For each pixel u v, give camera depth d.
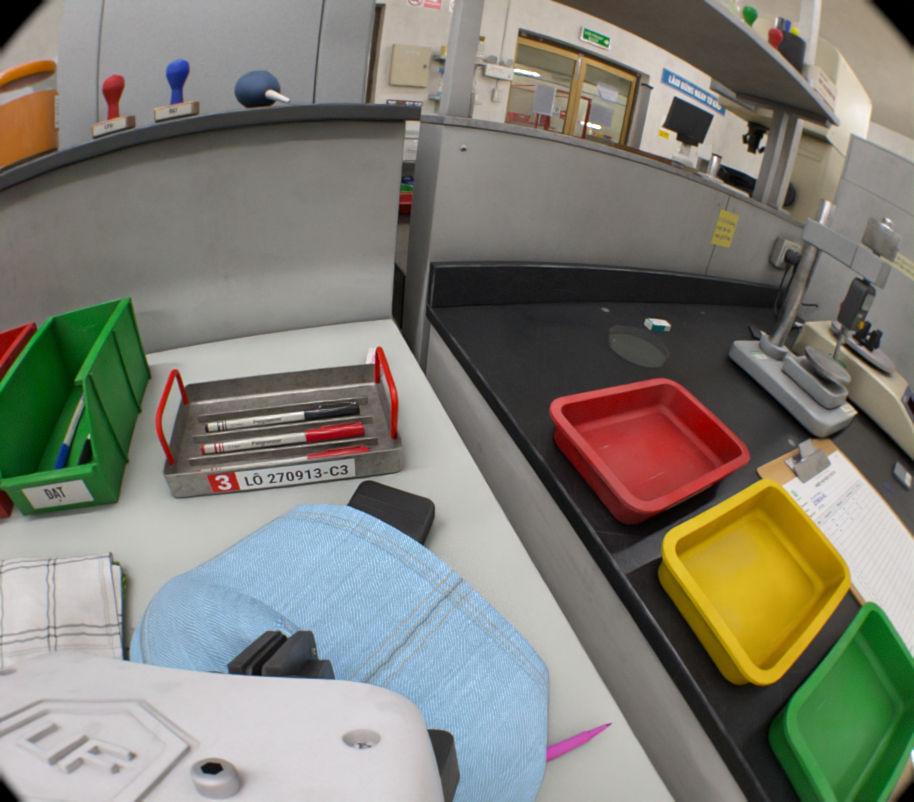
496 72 2.755
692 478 0.354
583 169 0.521
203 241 0.400
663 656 0.235
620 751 0.189
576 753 0.190
